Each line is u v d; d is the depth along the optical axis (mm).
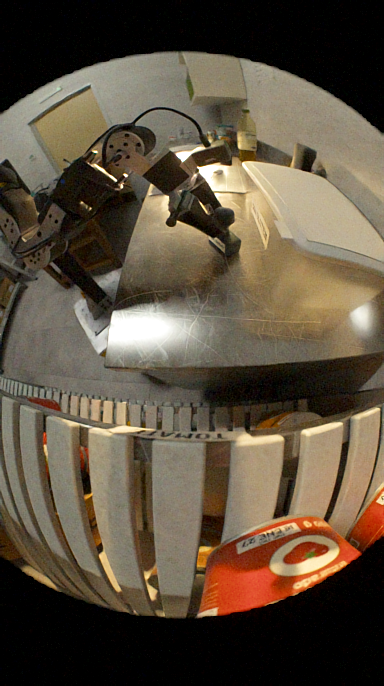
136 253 325
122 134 97
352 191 170
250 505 69
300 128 170
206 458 97
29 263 205
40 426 116
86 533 68
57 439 104
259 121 337
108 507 79
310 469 70
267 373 289
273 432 101
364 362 264
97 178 148
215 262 284
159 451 93
